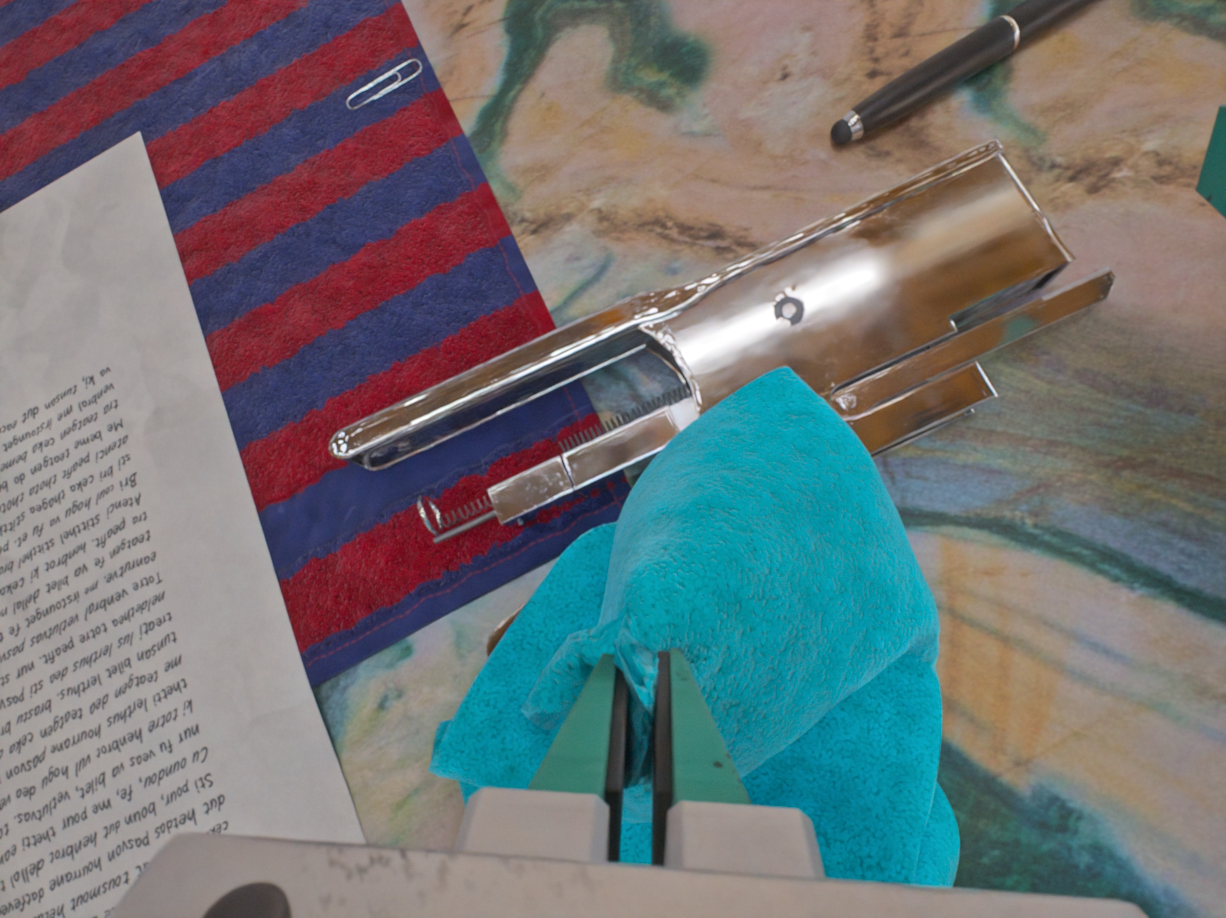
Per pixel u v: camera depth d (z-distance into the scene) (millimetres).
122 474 251
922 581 168
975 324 209
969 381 187
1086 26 224
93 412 261
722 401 191
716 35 252
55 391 267
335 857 56
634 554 133
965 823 179
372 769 212
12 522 256
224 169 278
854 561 152
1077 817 174
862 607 150
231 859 56
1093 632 183
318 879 54
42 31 320
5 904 222
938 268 194
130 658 233
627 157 247
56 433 262
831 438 171
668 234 236
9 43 323
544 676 118
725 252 230
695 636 120
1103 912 53
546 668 119
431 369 237
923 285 194
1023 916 53
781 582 136
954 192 198
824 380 193
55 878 221
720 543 132
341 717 218
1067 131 217
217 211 273
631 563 130
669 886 54
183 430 251
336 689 221
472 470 225
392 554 224
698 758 87
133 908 52
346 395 241
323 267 256
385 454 231
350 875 55
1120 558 186
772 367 196
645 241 237
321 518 232
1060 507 192
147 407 256
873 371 209
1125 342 199
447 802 206
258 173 274
